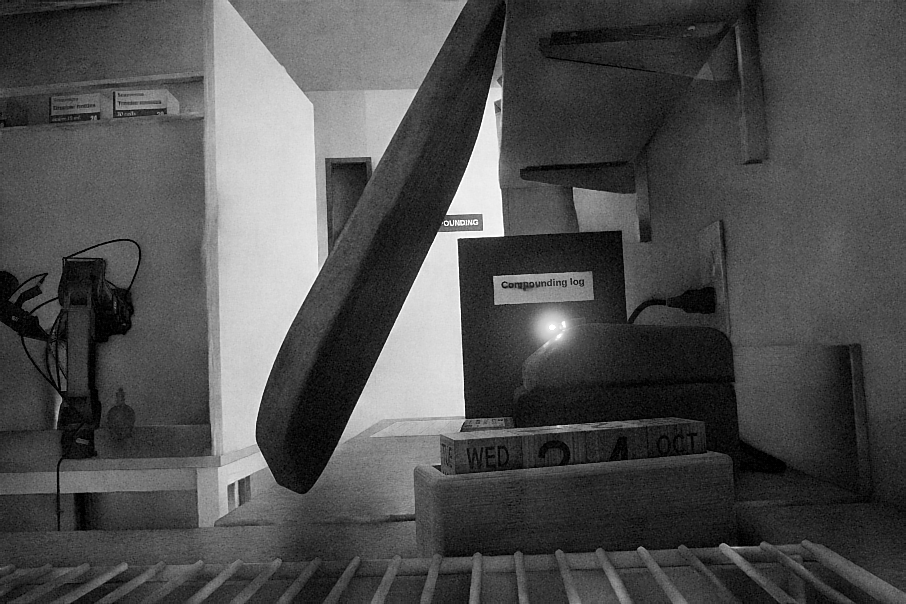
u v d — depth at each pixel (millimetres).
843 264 526
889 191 460
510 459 356
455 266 3101
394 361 3056
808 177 577
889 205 461
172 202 2553
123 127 2584
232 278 1719
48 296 2565
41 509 2628
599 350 571
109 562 415
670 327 573
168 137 2569
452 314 3086
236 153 1784
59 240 2576
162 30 3353
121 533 488
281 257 2099
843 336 532
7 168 2608
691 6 624
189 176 2554
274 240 2044
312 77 3304
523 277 1253
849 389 507
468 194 3127
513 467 356
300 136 2358
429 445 898
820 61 545
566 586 239
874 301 486
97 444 1961
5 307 2032
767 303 677
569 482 350
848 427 511
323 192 3084
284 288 2113
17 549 453
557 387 573
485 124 3153
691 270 927
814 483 550
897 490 467
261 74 1999
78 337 1703
